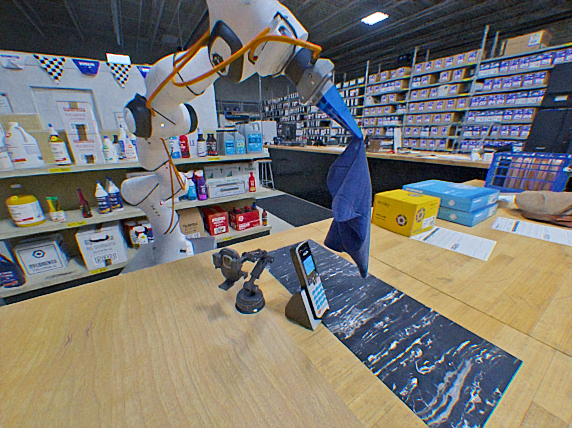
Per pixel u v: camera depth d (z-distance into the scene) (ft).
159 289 2.124
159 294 2.058
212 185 7.358
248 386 1.299
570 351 1.475
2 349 1.530
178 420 1.145
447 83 13.555
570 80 5.453
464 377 1.332
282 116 28.511
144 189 2.875
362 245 1.560
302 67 1.297
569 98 5.574
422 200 3.117
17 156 4.876
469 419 1.134
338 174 1.575
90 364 1.429
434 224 3.546
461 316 1.779
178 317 1.797
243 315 1.810
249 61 1.356
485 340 1.566
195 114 2.498
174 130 2.375
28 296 5.709
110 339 1.606
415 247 2.852
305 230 3.389
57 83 12.305
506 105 11.632
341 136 21.244
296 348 1.527
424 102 14.890
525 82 10.947
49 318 1.794
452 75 13.423
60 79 12.402
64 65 12.283
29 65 11.656
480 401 1.210
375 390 1.278
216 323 1.736
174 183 3.060
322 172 12.403
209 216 7.860
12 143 4.780
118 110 14.125
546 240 2.982
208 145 7.118
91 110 5.669
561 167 4.428
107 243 6.205
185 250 3.464
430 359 1.443
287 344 1.557
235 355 1.483
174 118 2.310
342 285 2.158
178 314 1.827
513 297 1.971
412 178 8.372
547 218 3.495
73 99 13.060
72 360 1.455
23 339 1.607
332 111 1.433
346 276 2.292
